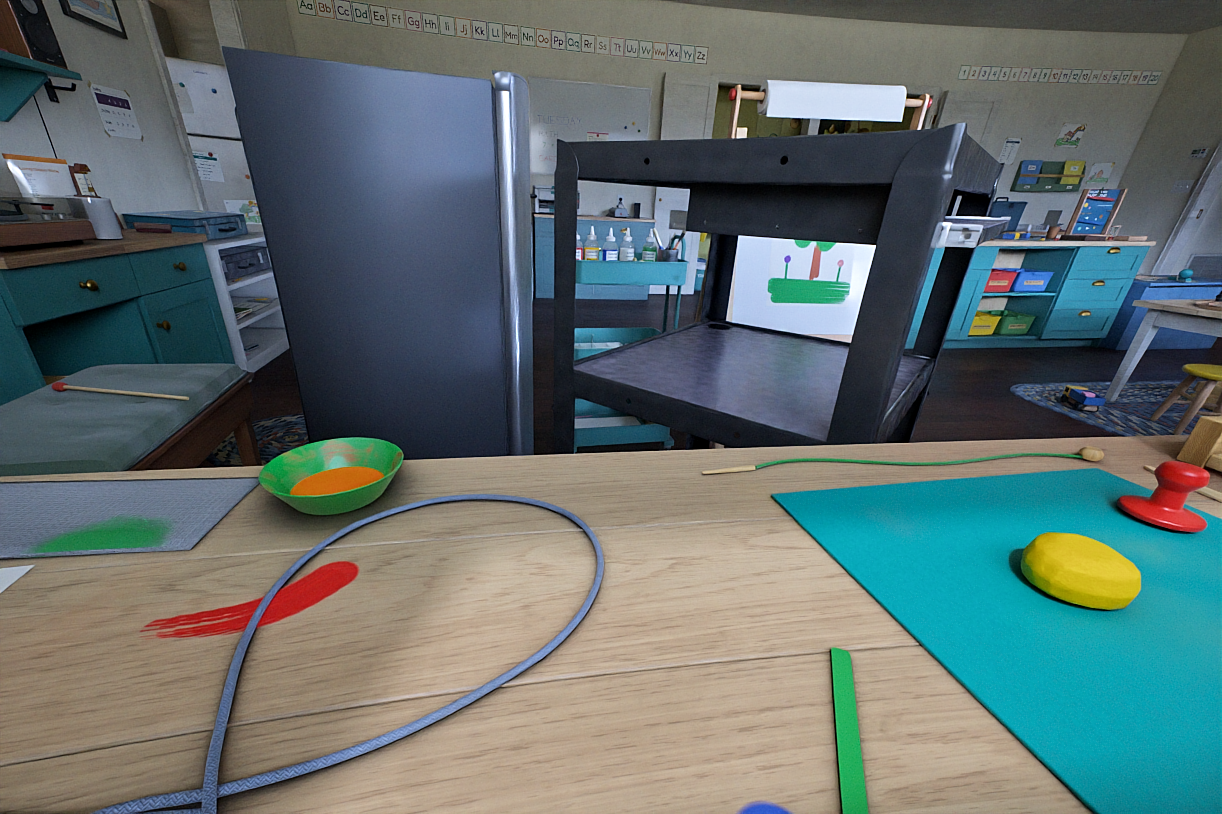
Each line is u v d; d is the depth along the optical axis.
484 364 1.167
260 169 0.978
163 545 0.371
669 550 0.391
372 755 0.245
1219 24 5.708
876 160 0.610
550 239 5.143
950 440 2.479
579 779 0.238
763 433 0.786
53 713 0.264
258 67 0.923
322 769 0.239
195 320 2.270
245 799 0.229
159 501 0.419
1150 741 0.275
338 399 1.159
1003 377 3.462
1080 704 0.290
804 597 0.353
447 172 1.012
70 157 2.296
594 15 4.930
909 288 0.621
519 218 1.075
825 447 0.575
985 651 0.317
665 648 0.306
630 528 0.415
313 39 4.677
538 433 2.327
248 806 0.226
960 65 5.661
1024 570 0.377
